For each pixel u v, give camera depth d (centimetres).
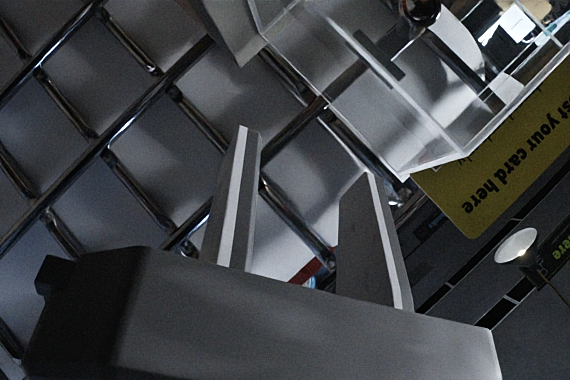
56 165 66.2
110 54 66.7
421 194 58.9
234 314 7.0
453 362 8.4
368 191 13.4
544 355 248.4
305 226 60.7
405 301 10.4
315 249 60.0
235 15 31.7
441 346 8.5
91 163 63.1
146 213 64.5
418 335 8.4
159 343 6.1
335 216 65.0
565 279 295.7
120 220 64.8
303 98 62.5
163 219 62.5
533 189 492.4
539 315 287.1
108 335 5.9
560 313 269.1
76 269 7.3
